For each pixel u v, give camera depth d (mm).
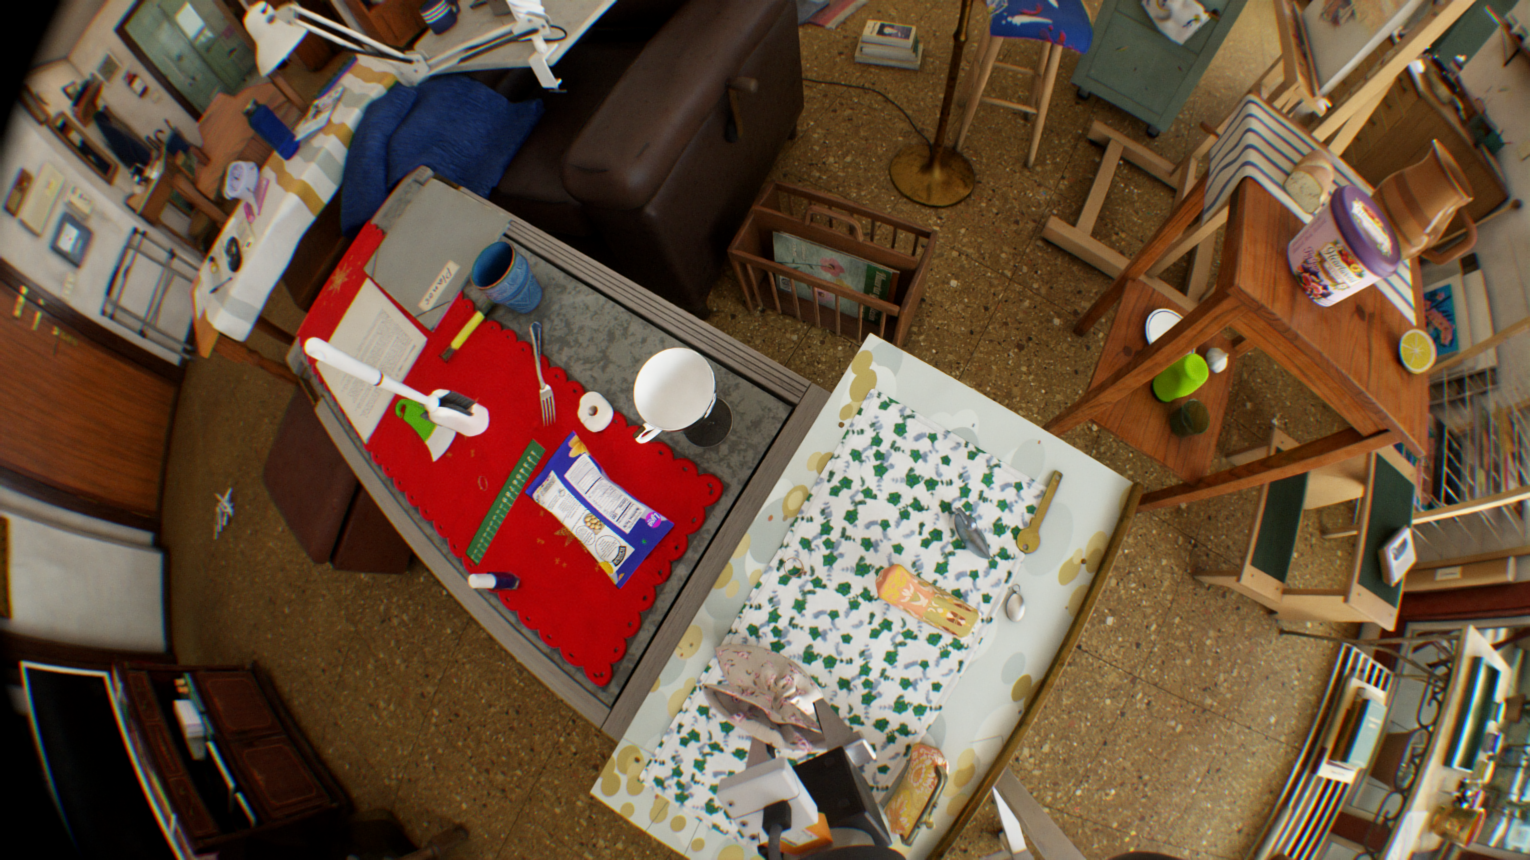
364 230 765
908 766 448
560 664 560
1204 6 1003
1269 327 479
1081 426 1275
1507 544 587
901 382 575
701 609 504
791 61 1189
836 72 1646
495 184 948
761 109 1135
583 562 598
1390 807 827
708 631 497
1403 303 446
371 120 711
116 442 756
